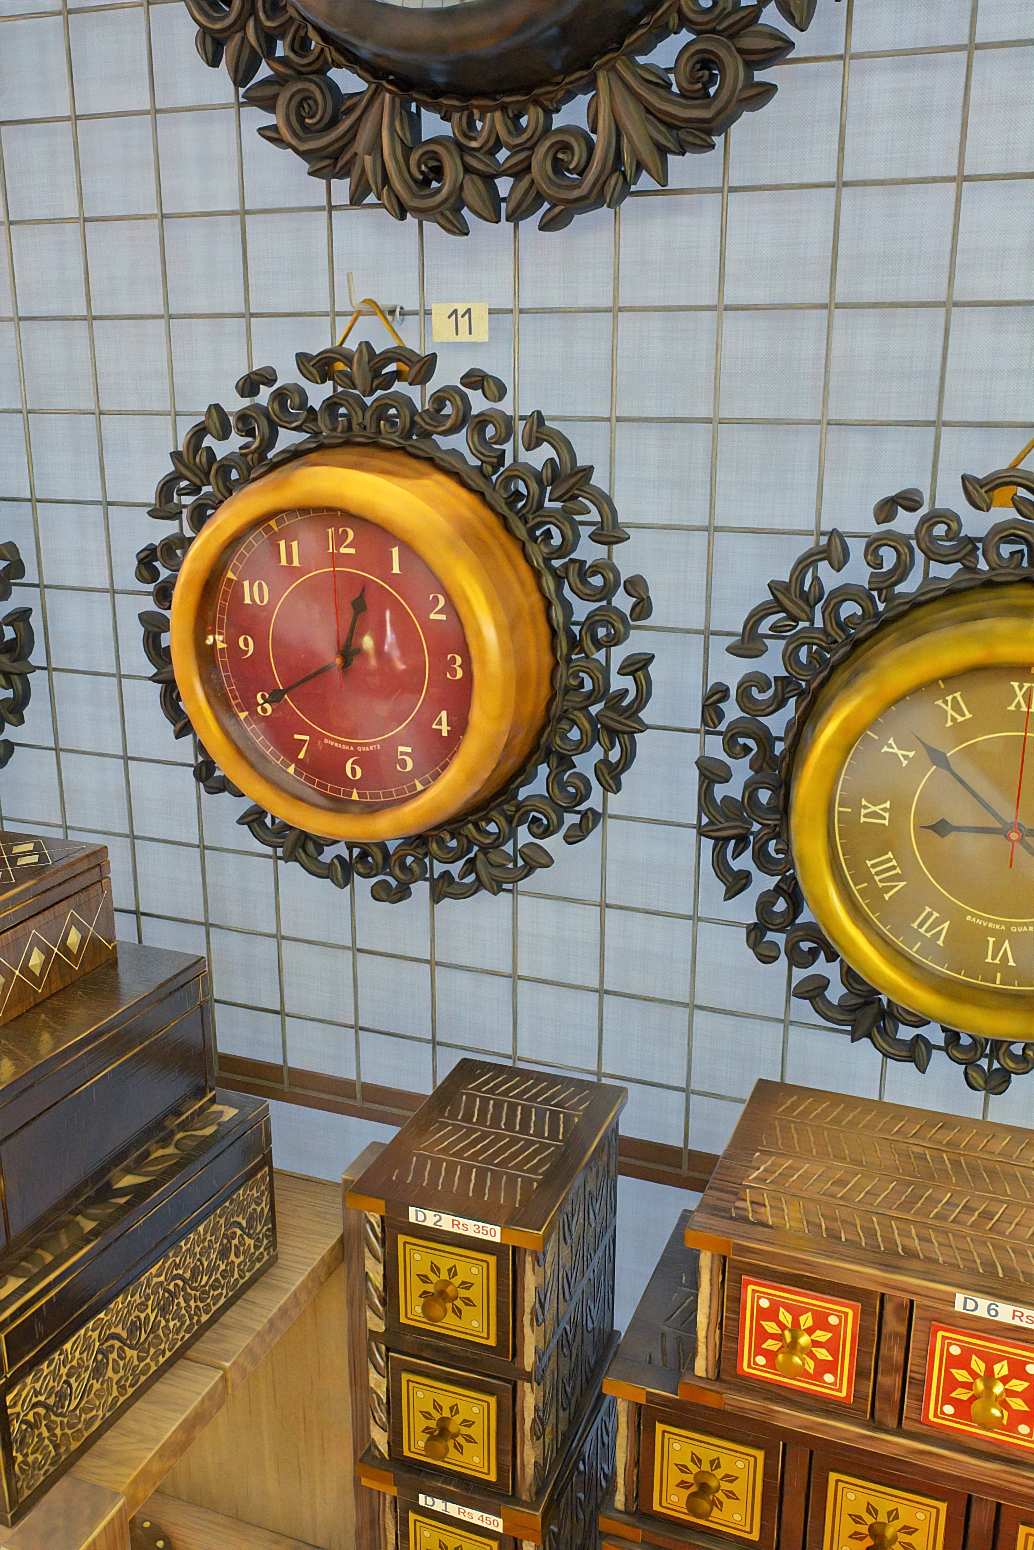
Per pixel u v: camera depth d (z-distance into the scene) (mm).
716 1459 484
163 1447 620
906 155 584
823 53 587
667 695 688
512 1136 543
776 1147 507
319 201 687
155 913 847
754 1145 508
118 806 836
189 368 740
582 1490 584
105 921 678
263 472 678
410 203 632
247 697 697
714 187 606
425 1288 510
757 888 697
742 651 616
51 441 786
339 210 673
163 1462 621
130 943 705
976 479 565
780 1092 546
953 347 597
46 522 802
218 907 827
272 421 680
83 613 809
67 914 649
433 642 647
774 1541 486
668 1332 512
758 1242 451
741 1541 491
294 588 666
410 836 715
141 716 812
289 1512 905
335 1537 895
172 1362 665
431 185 663
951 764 572
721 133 583
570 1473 548
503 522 643
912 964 603
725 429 643
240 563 673
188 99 700
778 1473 478
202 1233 675
